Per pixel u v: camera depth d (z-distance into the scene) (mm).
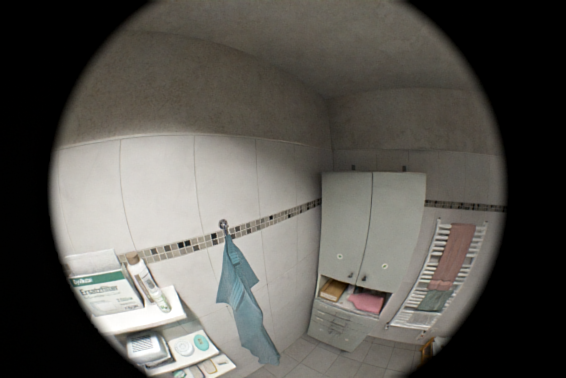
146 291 216
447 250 429
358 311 715
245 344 522
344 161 1069
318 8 206
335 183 791
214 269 470
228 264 459
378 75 578
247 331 479
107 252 160
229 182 515
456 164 431
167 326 271
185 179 398
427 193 633
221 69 432
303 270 924
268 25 317
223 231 504
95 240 156
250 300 481
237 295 454
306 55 532
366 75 620
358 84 756
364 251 708
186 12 148
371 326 594
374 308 657
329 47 442
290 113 747
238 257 539
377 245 640
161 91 293
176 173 375
